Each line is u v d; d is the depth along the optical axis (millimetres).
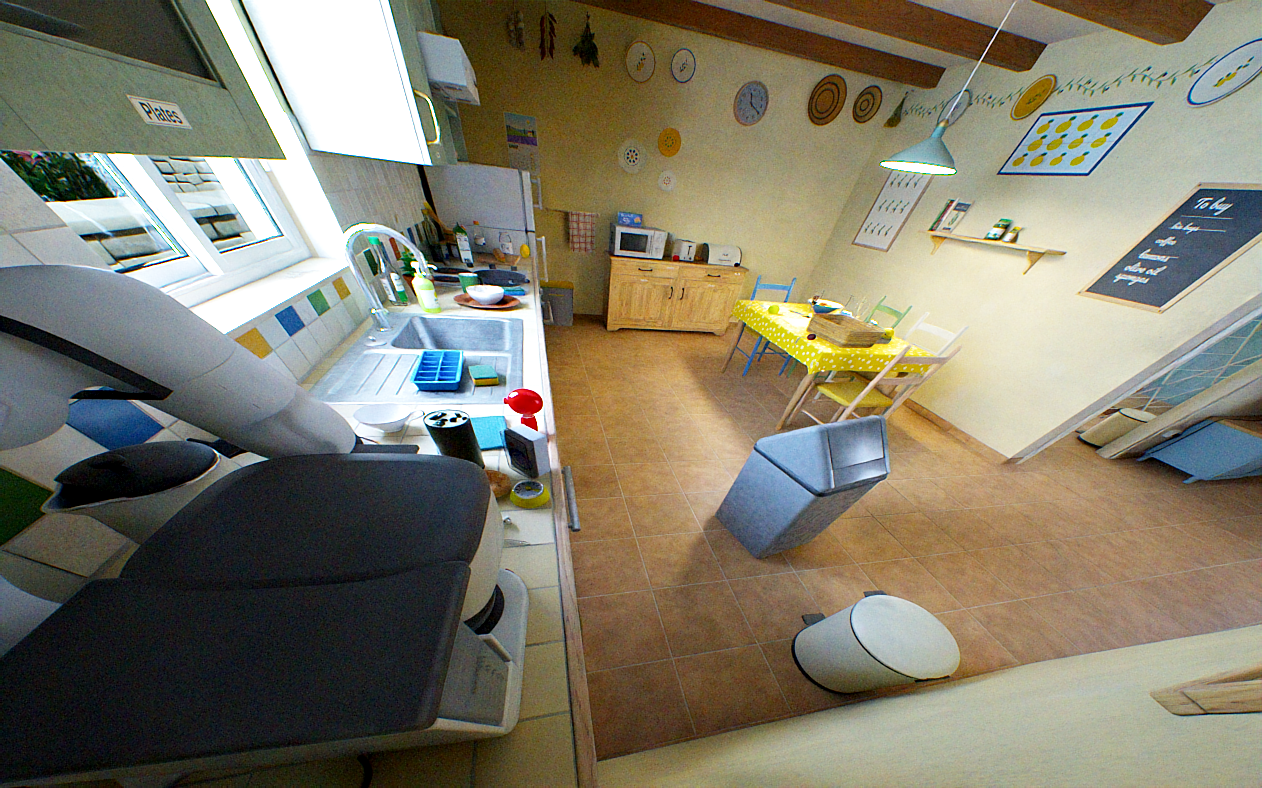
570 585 553
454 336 1478
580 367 3160
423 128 1099
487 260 2251
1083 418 2291
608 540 1677
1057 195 2210
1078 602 1695
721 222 3632
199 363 235
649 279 3619
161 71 304
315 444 317
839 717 785
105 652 171
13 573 413
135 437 548
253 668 172
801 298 4440
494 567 310
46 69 226
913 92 2951
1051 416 2338
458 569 226
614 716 1128
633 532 1733
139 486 365
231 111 369
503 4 2356
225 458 433
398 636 191
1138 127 1896
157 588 197
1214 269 1717
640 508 1866
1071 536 2073
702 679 1243
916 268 3069
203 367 237
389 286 1394
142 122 281
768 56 2750
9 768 138
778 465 1336
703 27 2348
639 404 2747
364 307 1313
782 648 1361
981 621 1553
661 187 3294
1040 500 2326
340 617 195
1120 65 1932
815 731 617
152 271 763
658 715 1144
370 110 1034
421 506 262
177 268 817
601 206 3348
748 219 3652
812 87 2934
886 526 1966
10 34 211
